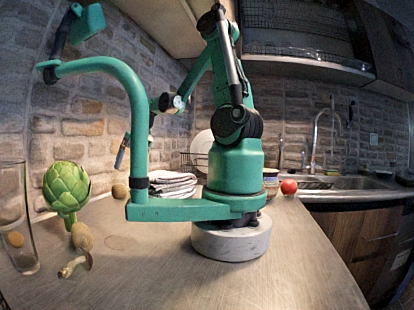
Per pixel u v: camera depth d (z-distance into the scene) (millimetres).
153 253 292
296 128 1237
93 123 508
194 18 604
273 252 305
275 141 1275
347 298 148
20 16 150
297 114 1233
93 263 229
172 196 567
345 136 1163
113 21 502
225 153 300
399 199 609
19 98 243
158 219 267
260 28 1223
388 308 461
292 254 292
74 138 444
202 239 297
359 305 122
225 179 300
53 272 170
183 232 383
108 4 450
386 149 1077
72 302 133
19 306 59
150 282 217
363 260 627
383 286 574
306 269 241
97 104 517
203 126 1364
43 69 233
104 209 457
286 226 413
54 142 373
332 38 1107
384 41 753
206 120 1363
